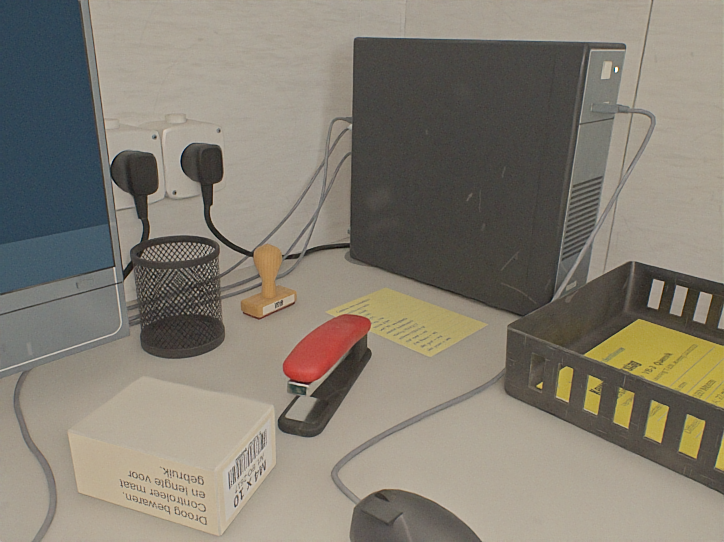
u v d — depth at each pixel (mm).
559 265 646
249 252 758
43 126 433
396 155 748
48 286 466
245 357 589
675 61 693
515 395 529
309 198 878
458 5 860
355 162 798
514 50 611
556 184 616
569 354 478
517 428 491
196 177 647
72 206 463
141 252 629
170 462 369
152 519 390
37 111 428
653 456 452
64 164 450
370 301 721
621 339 628
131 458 380
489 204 675
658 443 447
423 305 714
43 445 457
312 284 768
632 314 692
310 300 721
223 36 710
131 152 594
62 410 500
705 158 696
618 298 680
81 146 456
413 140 725
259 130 782
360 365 564
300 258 811
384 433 474
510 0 806
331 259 856
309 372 460
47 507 398
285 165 829
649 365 579
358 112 773
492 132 650
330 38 828
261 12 739
